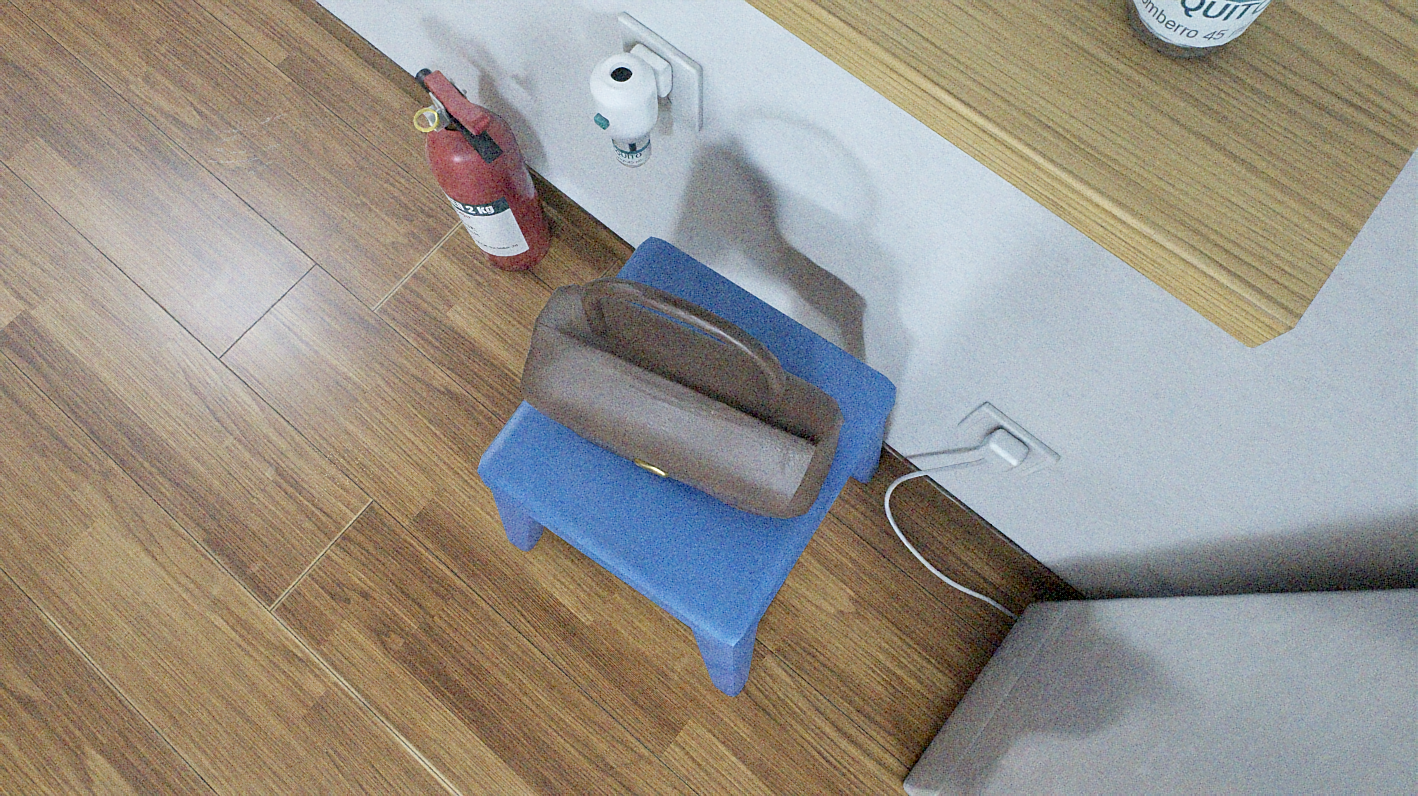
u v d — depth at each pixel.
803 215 0.719
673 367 0.514
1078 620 0.896
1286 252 0.218
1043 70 0.233
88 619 1.085
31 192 1.248
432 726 1.049
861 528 1.112
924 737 1.043
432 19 0.963
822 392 0.516
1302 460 0.521
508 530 0.974
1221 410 0.537
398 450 1.142
